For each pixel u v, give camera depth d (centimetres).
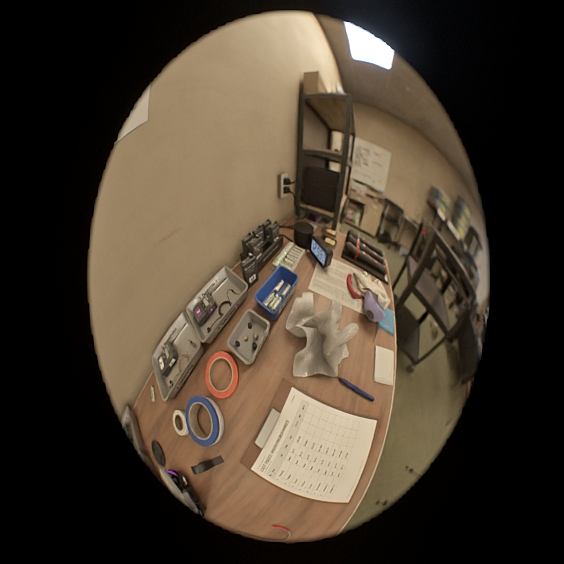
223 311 37.1
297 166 70.1
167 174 14.8
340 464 11.1
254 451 14.2
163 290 22.9
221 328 32.8
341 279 48.4
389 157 147.3
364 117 130.9
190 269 31.8
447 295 87.6
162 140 8.6
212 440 12.0
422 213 144.3
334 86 64.9
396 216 203.4
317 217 118.8
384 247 224.1
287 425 19.1
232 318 36.2
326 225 141.5
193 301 33.7
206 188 28.3
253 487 7.6
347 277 47.2
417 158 94.3
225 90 14.5
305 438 16.9
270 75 20.8
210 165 26.1
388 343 29.8
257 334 33.4
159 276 20.9
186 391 19.1
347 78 62.2
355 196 223.5
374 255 54.2
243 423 18.5
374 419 16.4
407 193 156.5
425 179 101.3
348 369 27.1
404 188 157.0
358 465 9.4
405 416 40.4
